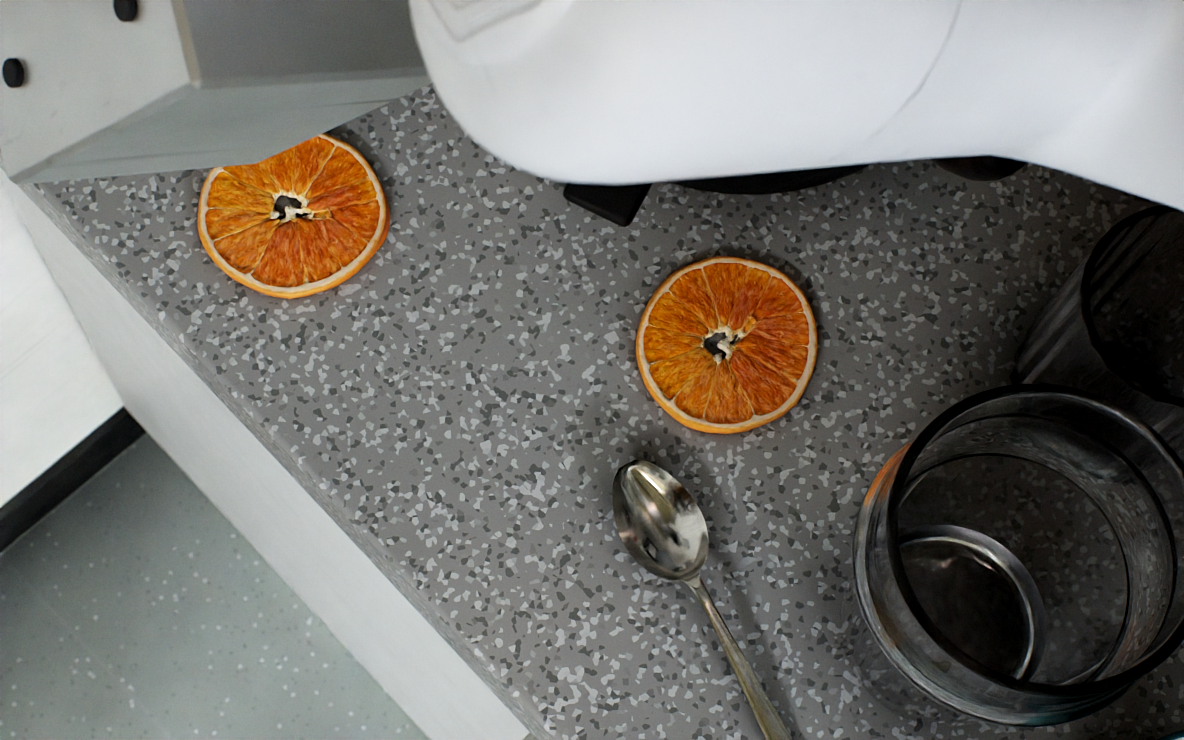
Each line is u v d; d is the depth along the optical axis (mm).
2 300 1294
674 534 715
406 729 1590
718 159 302
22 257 1268
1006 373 740
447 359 733
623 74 279
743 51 280
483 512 717
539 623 707
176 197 746
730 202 755
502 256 745
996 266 752
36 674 1591
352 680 1599
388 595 1051
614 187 710
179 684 1593
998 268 752
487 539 715
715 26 276
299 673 1599
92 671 1593
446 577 710
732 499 723
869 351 741
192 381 1066
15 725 1579
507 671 702
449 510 717
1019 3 315
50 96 427
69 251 1085
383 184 751
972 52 314
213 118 421
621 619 709
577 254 747
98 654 1597
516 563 713
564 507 719
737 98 286
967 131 336
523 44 284
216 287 737
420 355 733
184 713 1587
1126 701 708
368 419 725
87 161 437
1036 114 343
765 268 744
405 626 1087
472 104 298
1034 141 359
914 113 319
